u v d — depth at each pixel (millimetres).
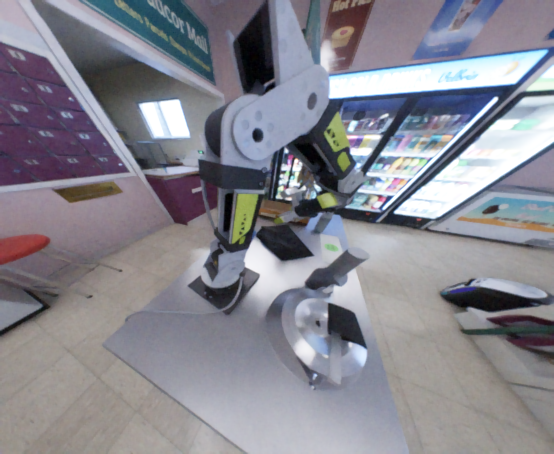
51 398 597
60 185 981
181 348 232
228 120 92
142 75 2243
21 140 803
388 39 1302
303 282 355
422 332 854
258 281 354
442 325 892
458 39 1193
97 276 1159
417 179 1521
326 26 1363
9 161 792
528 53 887
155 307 290
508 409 602
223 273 245
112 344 234
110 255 1385
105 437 520
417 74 1077
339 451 155
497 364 717
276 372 210
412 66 1061
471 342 815
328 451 155
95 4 868
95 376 657
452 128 1239
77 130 1025
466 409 599
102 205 1235
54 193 977
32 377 649
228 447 509
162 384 196
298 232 573
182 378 202
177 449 503
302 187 358
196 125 2535
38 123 832
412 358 744
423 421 569
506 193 1401
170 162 2785
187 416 565
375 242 1706
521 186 1628
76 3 815
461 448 519
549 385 581
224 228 242
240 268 268
